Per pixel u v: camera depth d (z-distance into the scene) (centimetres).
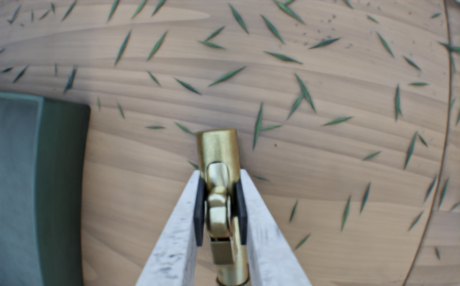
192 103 10.7
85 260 11.7
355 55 9.9
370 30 9.7
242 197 7.9
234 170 8.8
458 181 9.6
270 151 10.5
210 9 10.4
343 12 9.8
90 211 11.5
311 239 10.5
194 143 10.8
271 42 10.2
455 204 9.7
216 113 10.6
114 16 10.8
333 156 10.2
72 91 11.3
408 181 9.9
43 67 11.4
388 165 10.0
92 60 11.1
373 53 9.8
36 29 11.4
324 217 10.4
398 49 9.7
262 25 10.2
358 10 9.7
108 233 11.4
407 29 9.5
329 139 10.2
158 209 11.1
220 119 10.6
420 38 9.5
